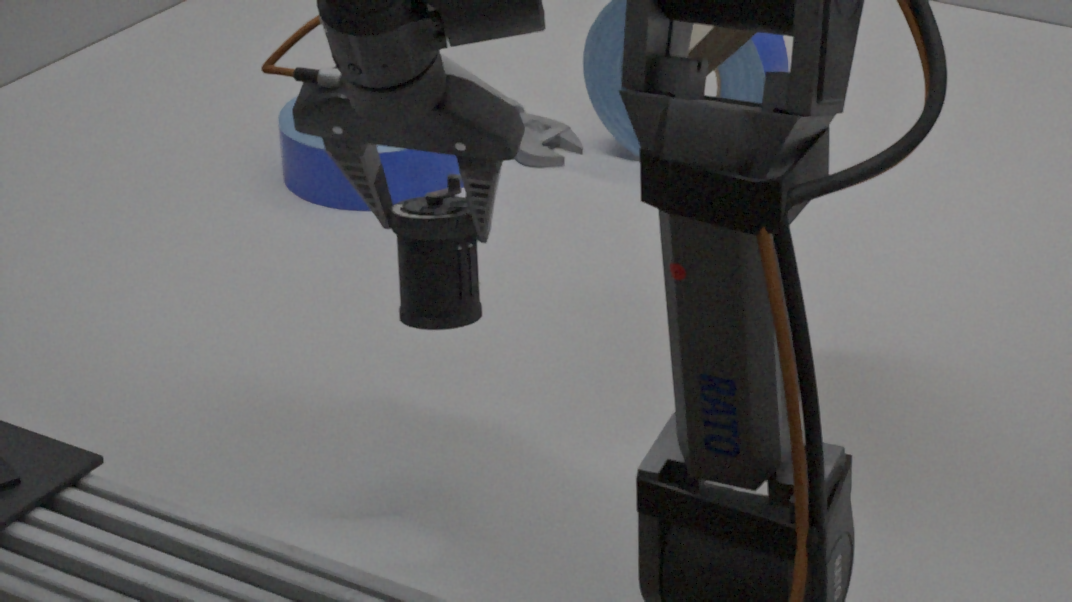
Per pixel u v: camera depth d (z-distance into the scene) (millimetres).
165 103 2090
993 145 1971
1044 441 1581
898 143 1057
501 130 1446
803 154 1043
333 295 1781
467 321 1553
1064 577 1450
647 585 1176
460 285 1547
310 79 1458
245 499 1548
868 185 1914
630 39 1051
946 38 2166
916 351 1687
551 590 1452
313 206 1910
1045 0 2184
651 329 1724
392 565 1480
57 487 1499
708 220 1045
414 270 1543
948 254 1810
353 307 1765
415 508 1533
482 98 1447
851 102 2052
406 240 1541
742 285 1066
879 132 1999
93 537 1458
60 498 1499
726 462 1126
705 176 1036
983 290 1760
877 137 1990
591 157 1973
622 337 1715
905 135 1061
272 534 1513
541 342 1712
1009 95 2055
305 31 1463
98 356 1713
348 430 1617
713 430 1118
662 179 1049
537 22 1374
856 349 1691
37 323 1757
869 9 2230
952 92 2064
